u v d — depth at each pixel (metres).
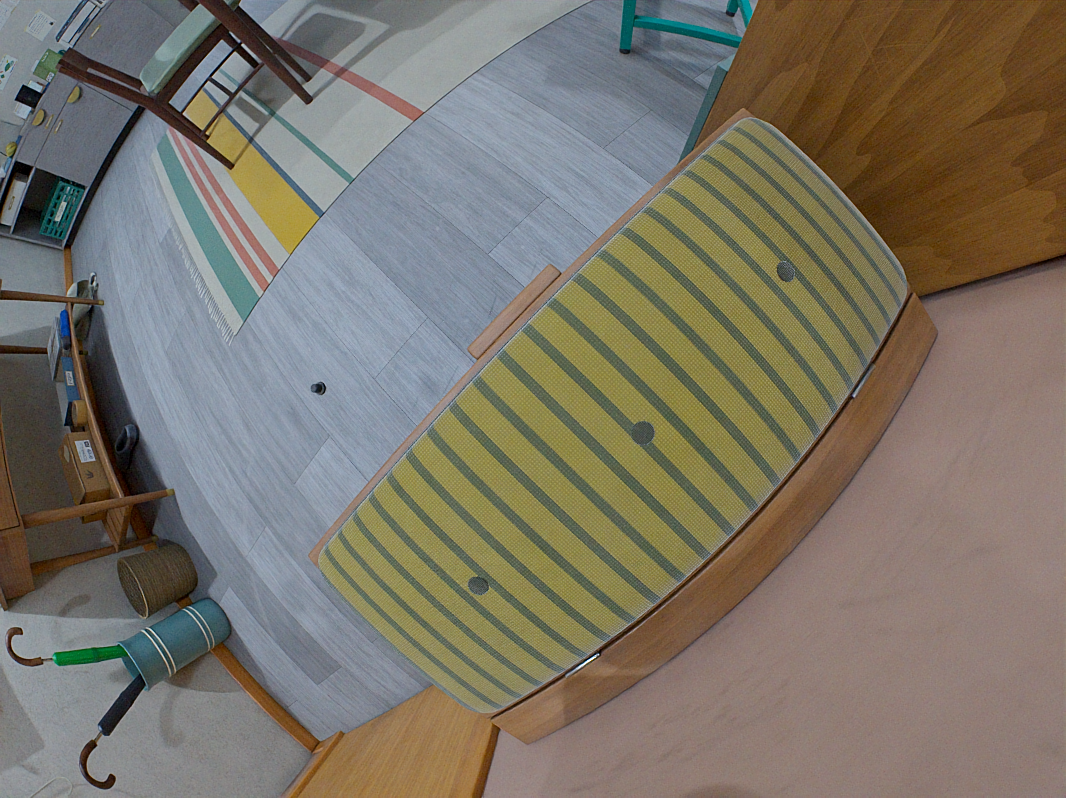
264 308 0.871
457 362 0.809
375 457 0.835
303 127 0.856
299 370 0.857
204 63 0.963
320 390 0.837
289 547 0.874
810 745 0.139
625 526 0.320
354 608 0.357
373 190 0.830
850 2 0.135
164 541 0.962
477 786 0.323
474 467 0.334
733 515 0.310
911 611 0.154
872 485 0.287
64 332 0.746
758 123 0.299
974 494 0.157
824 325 0.295
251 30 0.494
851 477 0.319
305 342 0.854
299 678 0.893
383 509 0.347
